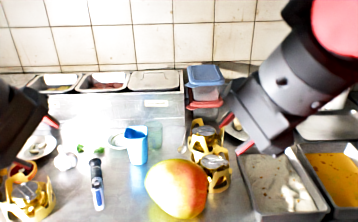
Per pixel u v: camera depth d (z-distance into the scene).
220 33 1.013
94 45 1.026
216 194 0.672
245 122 0.369
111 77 1.027
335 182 0.685
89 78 1.018
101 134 0.910
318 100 0.284
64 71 1.076
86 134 0.912
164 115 0.919
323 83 0.265
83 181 0.721
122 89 0.902
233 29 1.007
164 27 0.998
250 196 0.638
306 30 0.270
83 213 0.631
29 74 1.023
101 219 0.615
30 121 0.366
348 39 0.214
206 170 0.675
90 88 0.983
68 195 0.679
